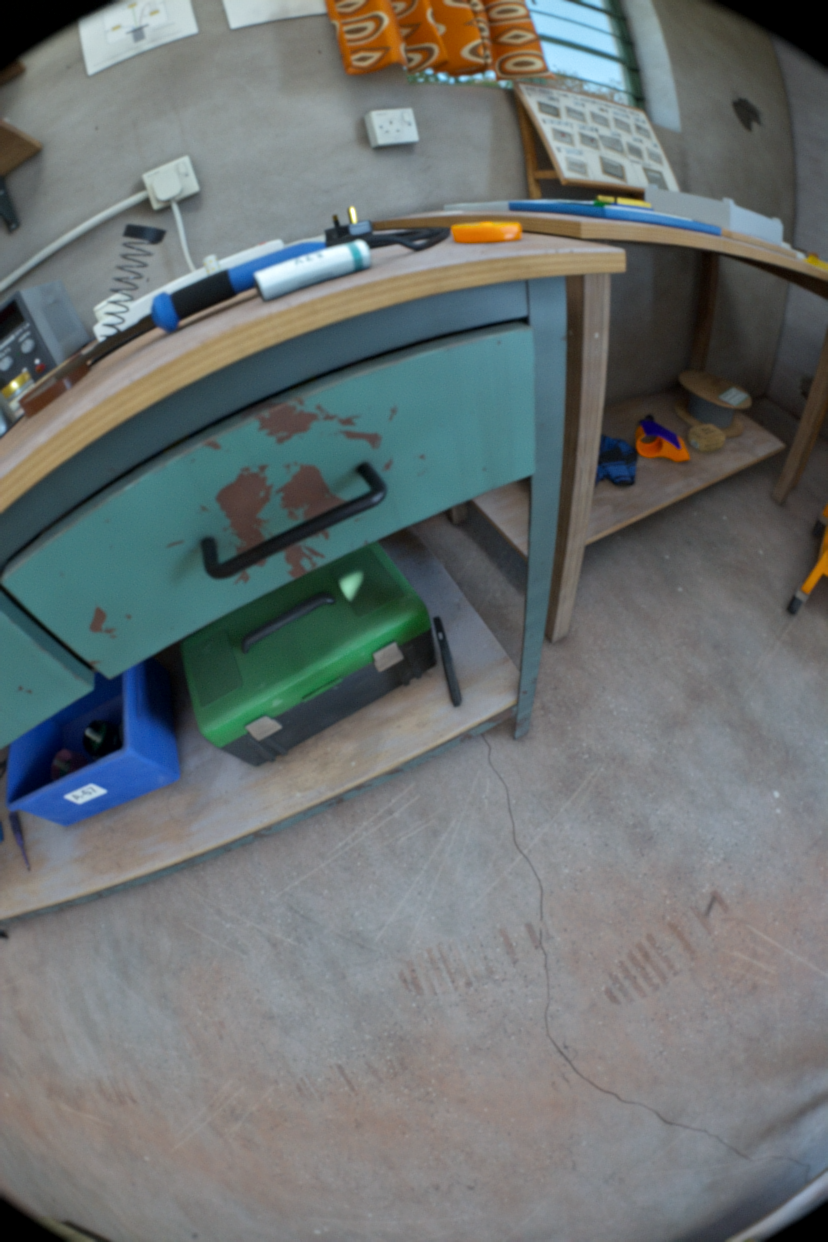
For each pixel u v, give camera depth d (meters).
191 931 0.738
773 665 0.854
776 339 1.264
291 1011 0.628
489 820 0.810
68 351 0.437
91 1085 0.449
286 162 0.450
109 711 0.856
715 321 1.103
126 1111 0.419
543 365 0.277
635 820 0.750
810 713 0.762
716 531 1.114
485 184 0.603
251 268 0.185
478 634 0.816
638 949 0.604
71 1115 0.350
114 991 0.640
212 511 0.239
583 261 0.191
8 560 0.205
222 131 0.342
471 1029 0.576
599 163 0.499
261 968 0.686
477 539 1.234
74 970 0.663
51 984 0.627
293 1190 0.329
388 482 0.283
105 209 0.364
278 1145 0.420
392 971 0.665
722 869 0.645
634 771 0.806
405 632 0.664
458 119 0.450
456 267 0.176
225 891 0.790
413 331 0.225
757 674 0.853
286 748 0.734
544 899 0.702
